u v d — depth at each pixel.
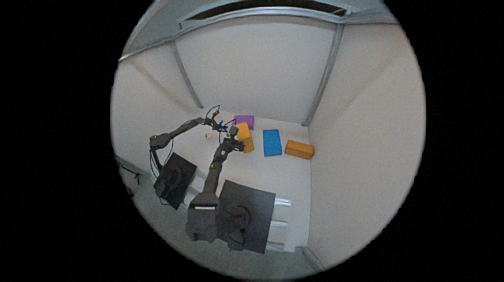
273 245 0.304
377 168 0.162
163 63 0.568
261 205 0.472
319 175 0.512
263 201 0.490
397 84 0.126
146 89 0.466
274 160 0.736
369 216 0.120
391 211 0.071
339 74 0.448
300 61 0.597
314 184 0.540
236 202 0.469
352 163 0.274
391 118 0.147
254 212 0.434
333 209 0.279
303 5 0.541
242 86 0.845
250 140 0.661
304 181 0.610
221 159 0.345
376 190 0.139
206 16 0.687
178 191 0.449
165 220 0.633
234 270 0.401
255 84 0.805
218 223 0.153
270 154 0.727
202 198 0.192
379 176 0.147
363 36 0.228
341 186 0.293
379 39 0.158
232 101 1.004
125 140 0.302
